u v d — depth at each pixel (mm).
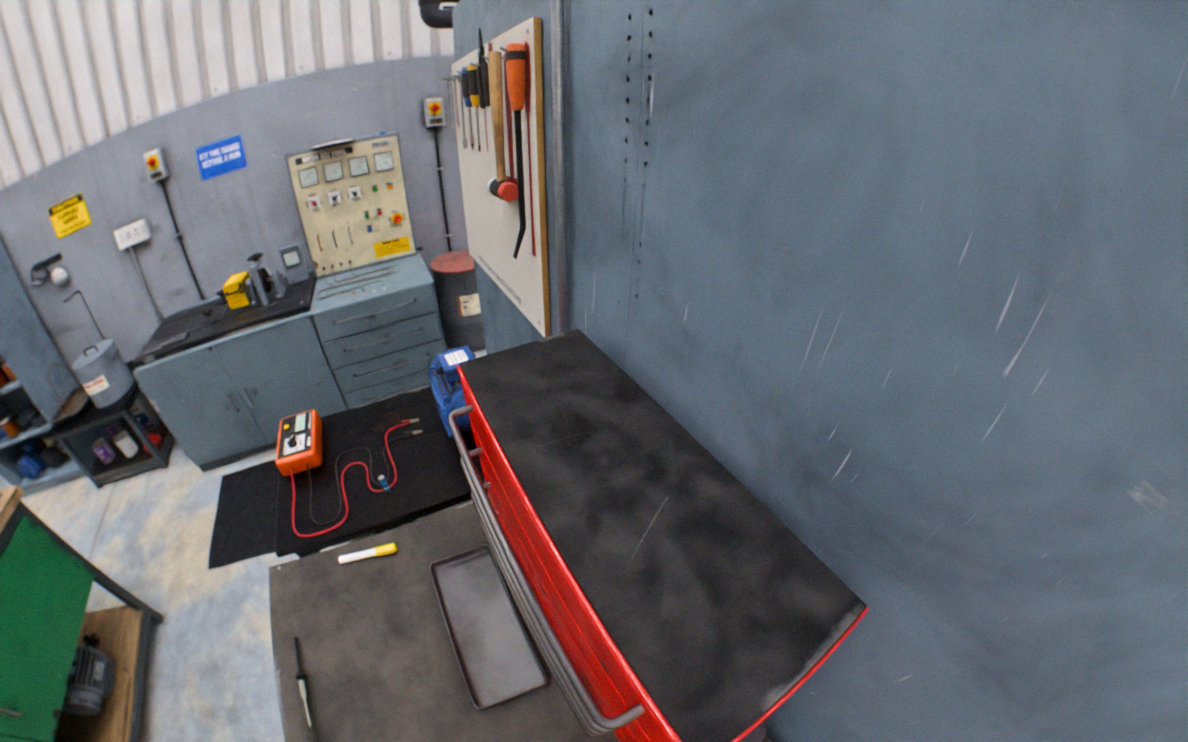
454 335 2498
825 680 334
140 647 696
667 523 327
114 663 586
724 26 265
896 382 237
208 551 1221
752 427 392
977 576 178
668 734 186
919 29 139
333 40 1553
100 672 508
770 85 255
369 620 586
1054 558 122
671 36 320
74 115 896
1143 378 76
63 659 376
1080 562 104
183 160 1411
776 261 313
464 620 605
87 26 723
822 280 277
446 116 2078
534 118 601
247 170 1653
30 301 1062
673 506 342
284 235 1946
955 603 193
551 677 526
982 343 171
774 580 271
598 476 375
